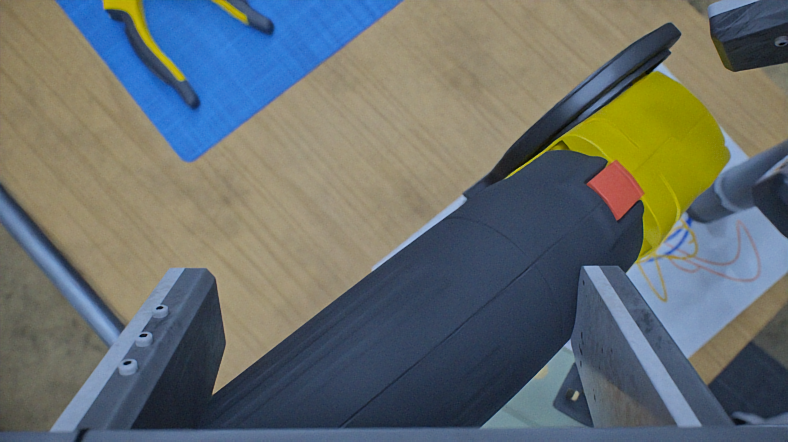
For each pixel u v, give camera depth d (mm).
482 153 555
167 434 72
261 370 127
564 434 72
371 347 121
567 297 136
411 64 567
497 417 295
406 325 123
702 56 568
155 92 561
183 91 540
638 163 167
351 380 119
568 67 567
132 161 554
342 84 564
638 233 160
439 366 121
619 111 180
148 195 549
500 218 139
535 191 147
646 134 177
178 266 540
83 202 548
